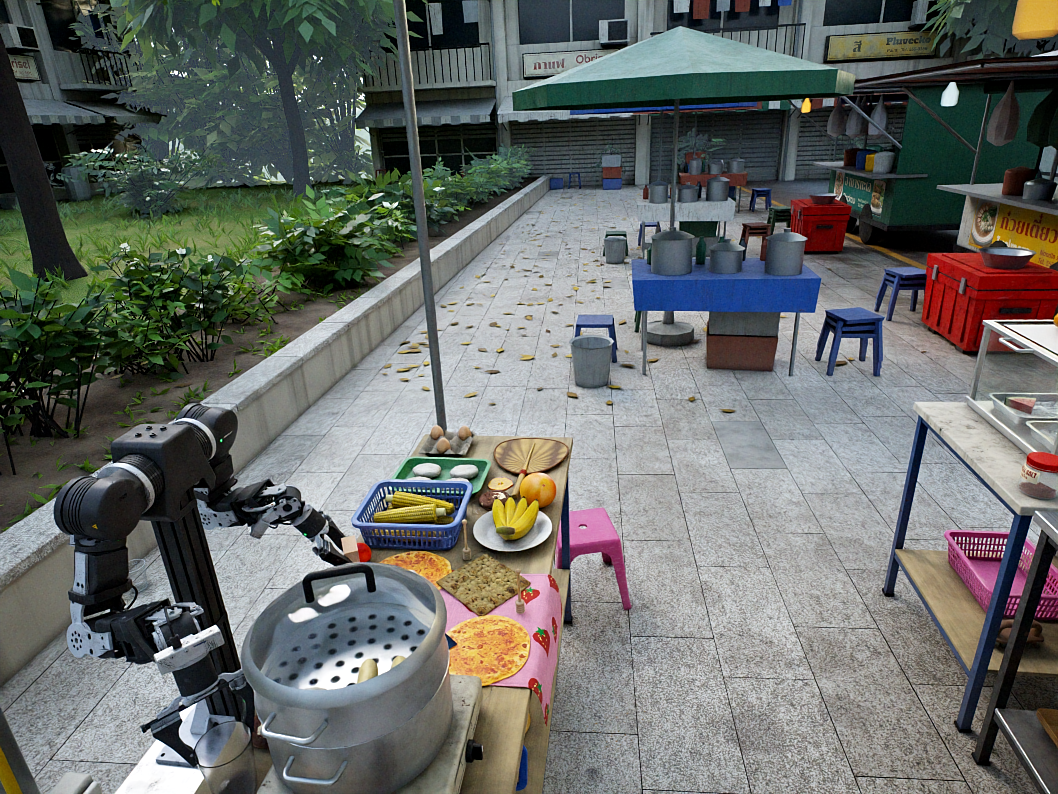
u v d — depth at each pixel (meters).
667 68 3.942
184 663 0.972
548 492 1.784
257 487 1.437
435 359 2.471
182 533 1.284
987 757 1.867
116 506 1.094
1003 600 1.792
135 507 1.138
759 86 3.873
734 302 4.474
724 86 3.819
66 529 1.090
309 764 0.925
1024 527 1.703
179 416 1.360
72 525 1.081
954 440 2.009
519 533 1.649
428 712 0.980
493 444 2.199
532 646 1.338
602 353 4.547
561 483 1.943
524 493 1.789
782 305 4.437
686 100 5.980
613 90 4.005
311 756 0.917
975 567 2.338
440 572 1.566
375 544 1.687
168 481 1.206
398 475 1.978
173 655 0.962
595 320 5.169
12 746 0.753
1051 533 1.547
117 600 1.161
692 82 3.766
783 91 3.921
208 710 1.470
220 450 1.385
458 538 1.704
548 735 1.738
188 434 1.258
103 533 1.079
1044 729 1.719
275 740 0.942
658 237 4.582
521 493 1.799
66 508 1.076
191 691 1.019
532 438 2.215
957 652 2.005
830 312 4.721
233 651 1.458
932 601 2.192
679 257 4.565
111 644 1.064
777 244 4.417
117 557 1.120
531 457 2.085
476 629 1.384
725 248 4.547
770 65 3.989
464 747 1.057
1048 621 2.086
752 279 4.413
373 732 0.914
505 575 1.544
